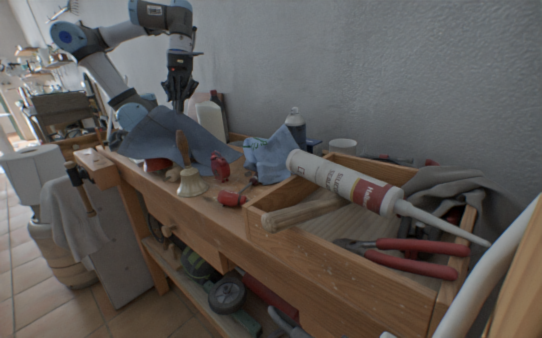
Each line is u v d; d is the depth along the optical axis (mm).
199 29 1089
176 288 1389
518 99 486
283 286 397
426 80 575
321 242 309
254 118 1047
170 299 1325
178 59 667
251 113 1050
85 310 1311
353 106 724
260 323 755
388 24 592
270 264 401
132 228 1298
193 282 924
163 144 750
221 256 553
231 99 1111
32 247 1860
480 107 527
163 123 709
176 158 681
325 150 769
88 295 1399
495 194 362
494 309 97
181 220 636
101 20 1856
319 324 363
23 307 1369
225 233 478
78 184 941
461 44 514
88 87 2588
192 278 913
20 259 1746
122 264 1275
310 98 819
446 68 543
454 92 548
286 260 370
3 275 1616
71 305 1349
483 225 374
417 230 379
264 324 751
